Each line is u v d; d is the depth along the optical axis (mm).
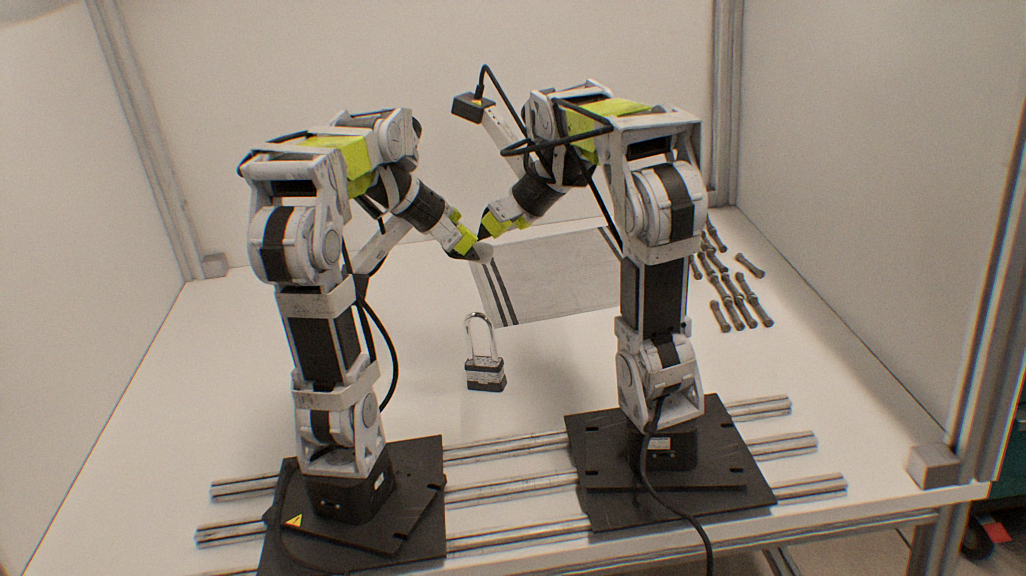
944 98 875
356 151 832
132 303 1308
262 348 1307
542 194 988
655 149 780
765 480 891
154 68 1395
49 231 1084
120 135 1356
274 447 1075
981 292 796
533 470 983
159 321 1406
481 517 922
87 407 1117
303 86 1439
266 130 1470
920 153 936
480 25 1422
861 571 1762
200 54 1393
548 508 924
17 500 928
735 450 925
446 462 1001
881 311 1082
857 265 1131
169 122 1443
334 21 1391
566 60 1469
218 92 1427
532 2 1413
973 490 894
